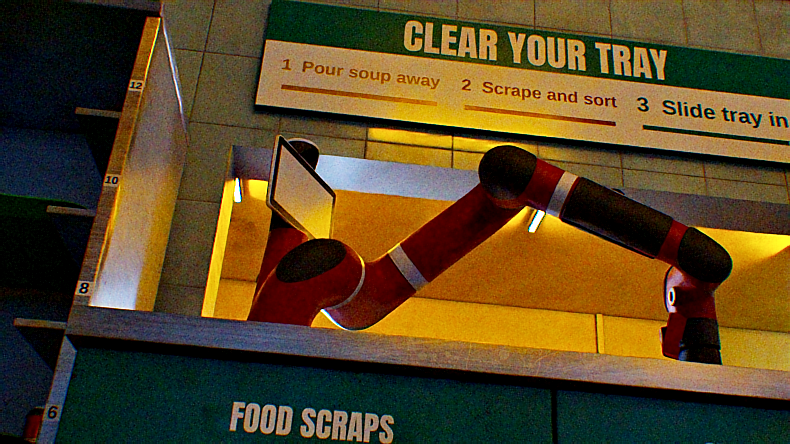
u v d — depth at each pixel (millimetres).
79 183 1734
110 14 1448
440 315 5632
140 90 1369
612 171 1962
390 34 2054
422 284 1768
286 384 1027
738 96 2080
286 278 1566
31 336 1208
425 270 1748
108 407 991
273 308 1549
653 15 2204
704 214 2037
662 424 1053
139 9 1435
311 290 1576
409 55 2030
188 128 1777
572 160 1965
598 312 5717
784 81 2118
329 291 1604
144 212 1477
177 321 1030
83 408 988
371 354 1037
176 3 2056
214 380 1020
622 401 1062
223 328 1032
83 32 1495
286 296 1556
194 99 1932
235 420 1000
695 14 2222
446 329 5590
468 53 2052
